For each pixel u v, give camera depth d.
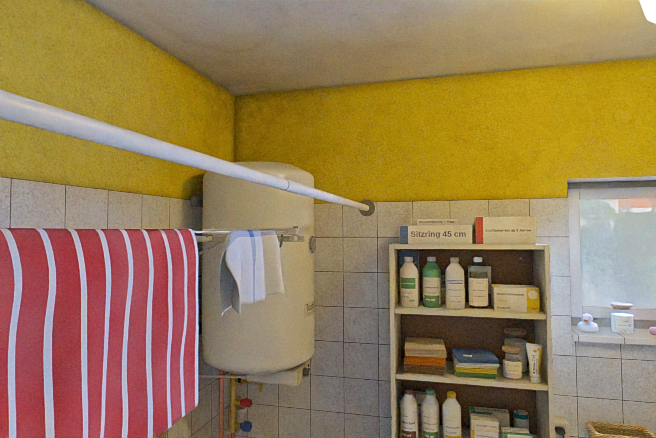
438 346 1.669
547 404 1.532
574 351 1.706
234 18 1.359
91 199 1.256
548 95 1.771
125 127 1.402
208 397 1.846
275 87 2.010
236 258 1.025
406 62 1.720
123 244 0.685
